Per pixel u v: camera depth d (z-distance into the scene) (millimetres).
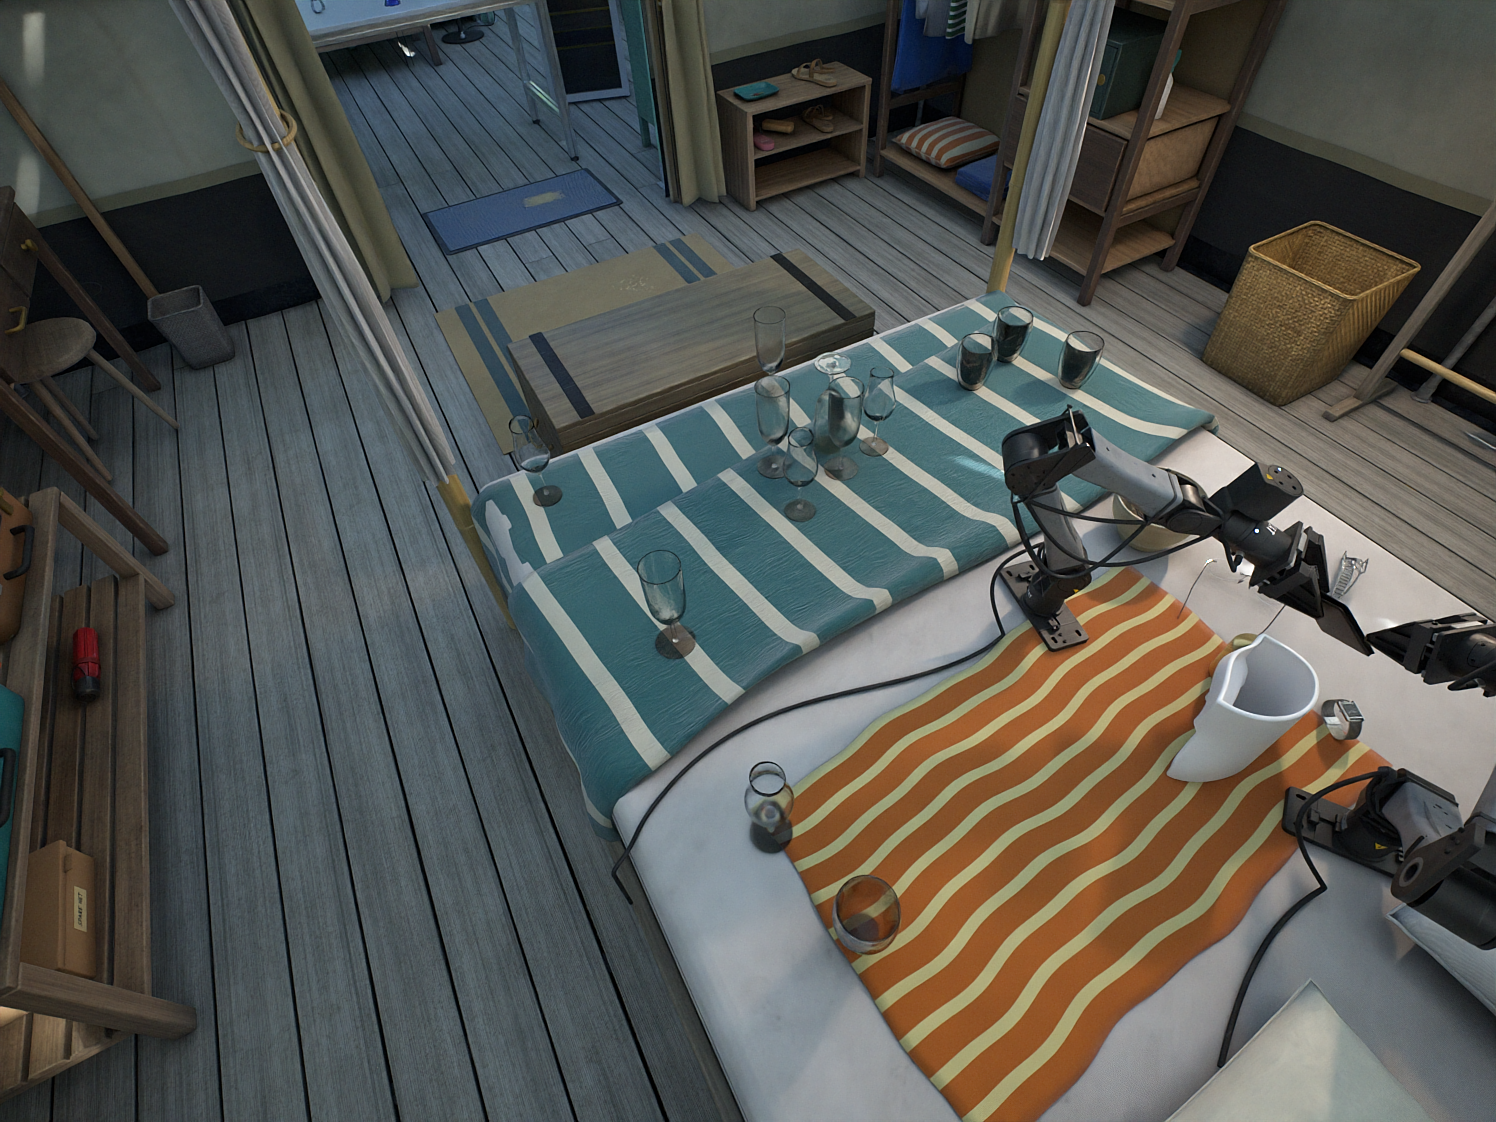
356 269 1178
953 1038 935
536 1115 1359
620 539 1497
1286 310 2325
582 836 1682
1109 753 1164
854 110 3547
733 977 993
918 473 1577
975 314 1944
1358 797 1028
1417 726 1169
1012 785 1139
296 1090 1401
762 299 2240
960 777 1151
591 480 1613
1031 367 1789
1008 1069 912
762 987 984
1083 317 2873
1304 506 1472
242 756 1850
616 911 1577
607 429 1987
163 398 2822
